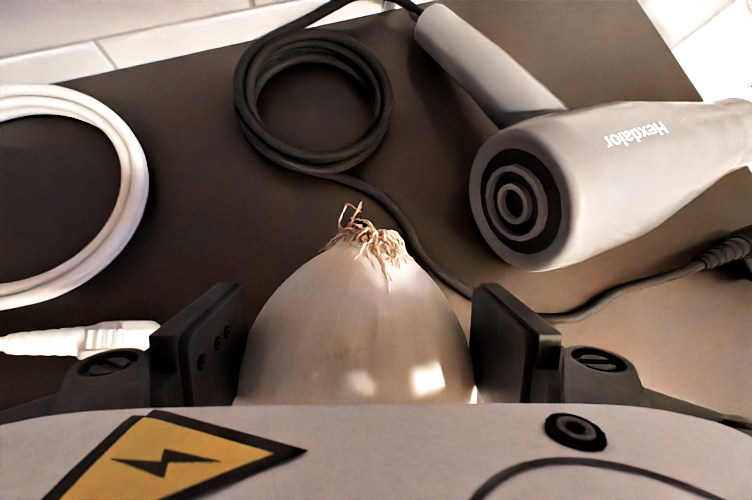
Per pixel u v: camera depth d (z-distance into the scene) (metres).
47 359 0.200
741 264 0.258
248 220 0.234
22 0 0.194
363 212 0.245
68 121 0.236
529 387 0.080
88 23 0.217
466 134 0.271
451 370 0.098
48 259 0.213
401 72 0.278
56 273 0.195
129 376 0.063
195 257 0.224
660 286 0.259
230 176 0.240
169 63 0.256
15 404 0.192
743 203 0.287
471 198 0.233
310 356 0.090
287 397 0.089
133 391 0.058
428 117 0.271
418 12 0.274
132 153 0.216
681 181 0.187
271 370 0.093
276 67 0.259
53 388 0.196
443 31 0.250
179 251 0.223
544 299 0.245
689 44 0.403
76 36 0.221
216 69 0.259
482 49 0.235
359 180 0.243
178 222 0.228
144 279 0.217
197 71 0.257
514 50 0.298
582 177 0.164
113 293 0.212
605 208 0.169
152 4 0.221
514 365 0.083
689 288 0.261
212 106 0.251
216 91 0.255
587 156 0.167
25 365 0.198
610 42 0.314
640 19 0.326
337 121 0.260
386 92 0.244
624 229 0.184
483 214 0.230
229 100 0.254
